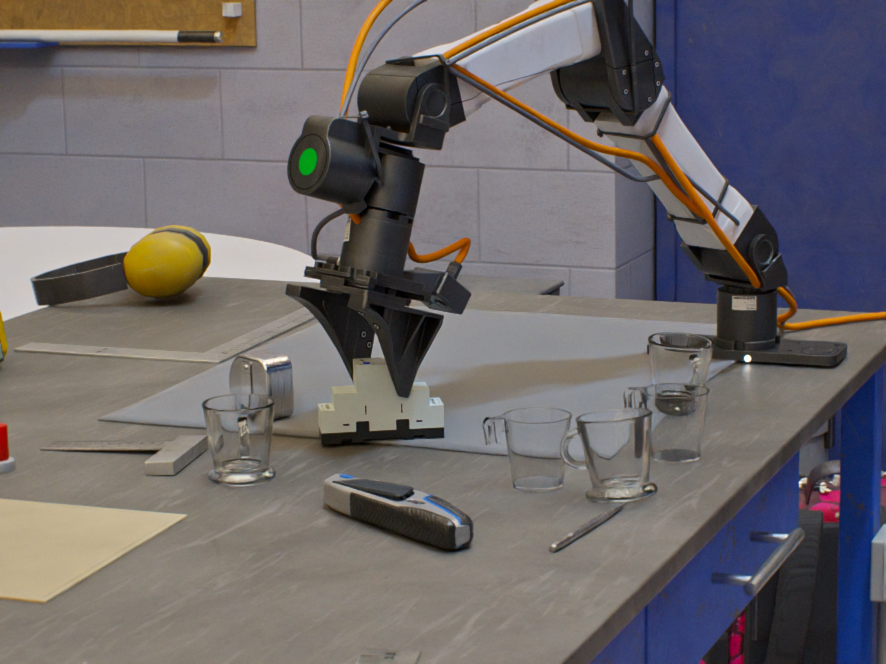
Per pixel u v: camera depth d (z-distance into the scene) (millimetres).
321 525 1739
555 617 1511
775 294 2284
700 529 1714
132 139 4946
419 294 1953
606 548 1664
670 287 4784
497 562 1636
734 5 4627
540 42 2024
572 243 4594
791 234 4675
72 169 5020
